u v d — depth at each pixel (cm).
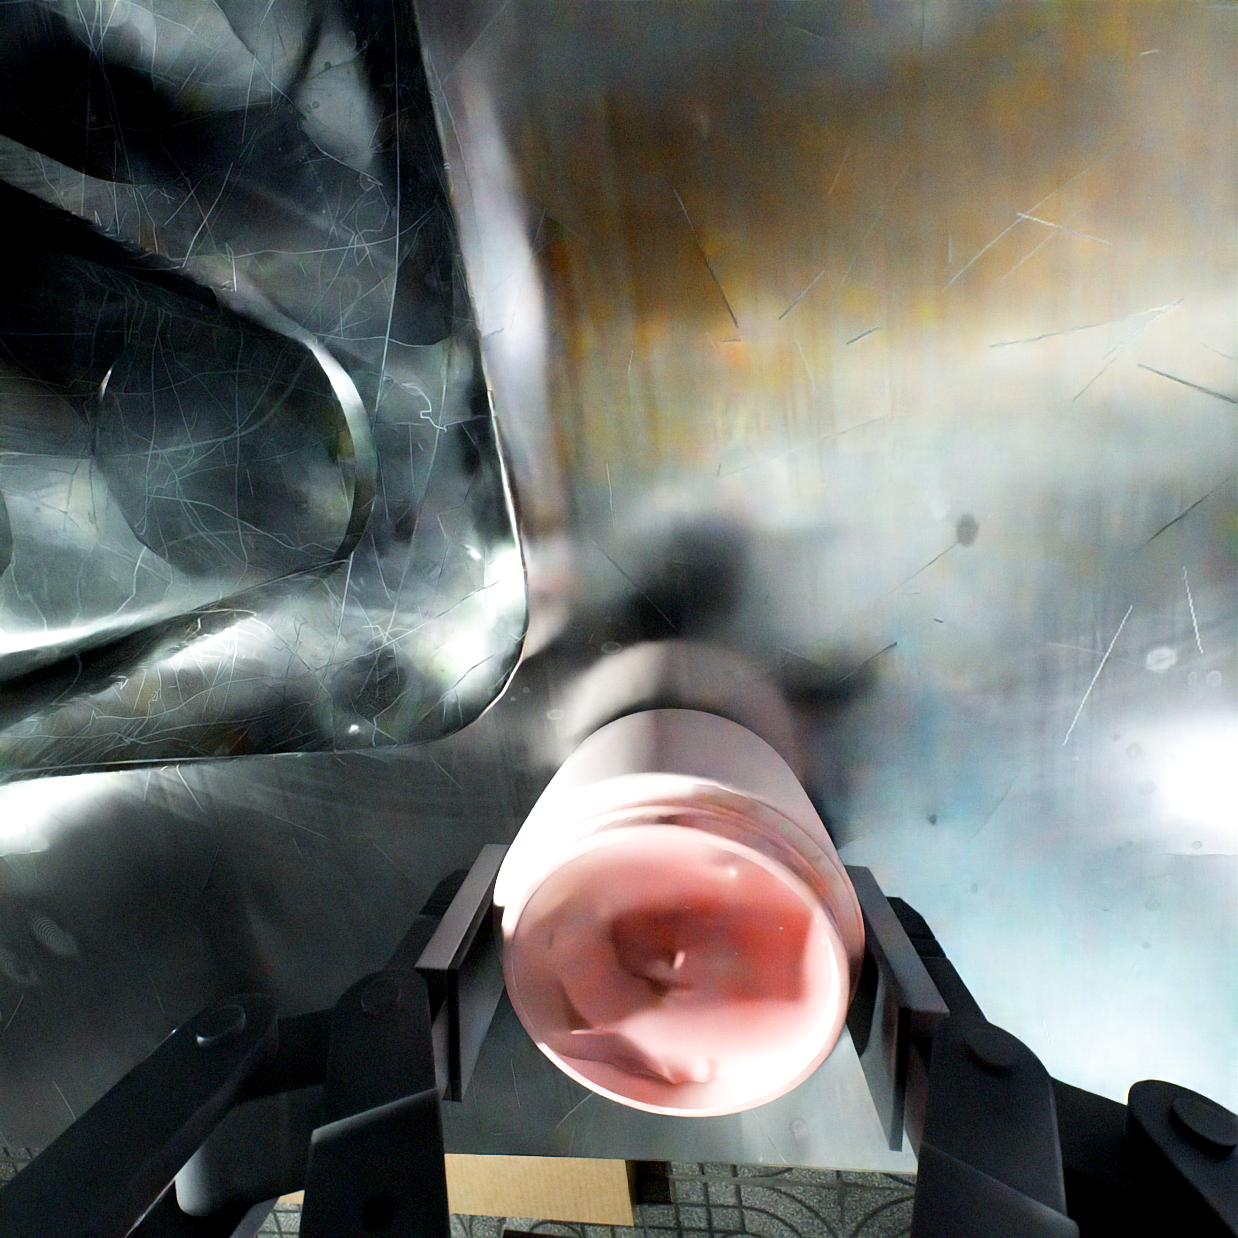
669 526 11.8
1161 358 10.1
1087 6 9.1
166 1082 7.0
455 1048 9.0
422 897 14.7
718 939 9.4
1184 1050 13.1
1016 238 9.9
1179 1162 6.3
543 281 11.0
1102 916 12.6
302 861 14.9
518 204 10.7
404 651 12.6
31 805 15.6
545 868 9.0
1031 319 10.2
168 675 13.6
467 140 10.6
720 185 10.3
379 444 11.8
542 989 9.7
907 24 9.4
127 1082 7.1
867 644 11.9
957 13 9.3
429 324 10.9
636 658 12.5
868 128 9.8
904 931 9.7
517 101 10.3
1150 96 9.3
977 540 11.1
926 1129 6.5
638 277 10.8
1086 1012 13.2
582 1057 10.1
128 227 11.4
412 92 9.5
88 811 15.4
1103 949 12.8
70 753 13.1
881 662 11.9
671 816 8.8
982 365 10.4
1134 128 9.4
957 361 10.5
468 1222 133.6
